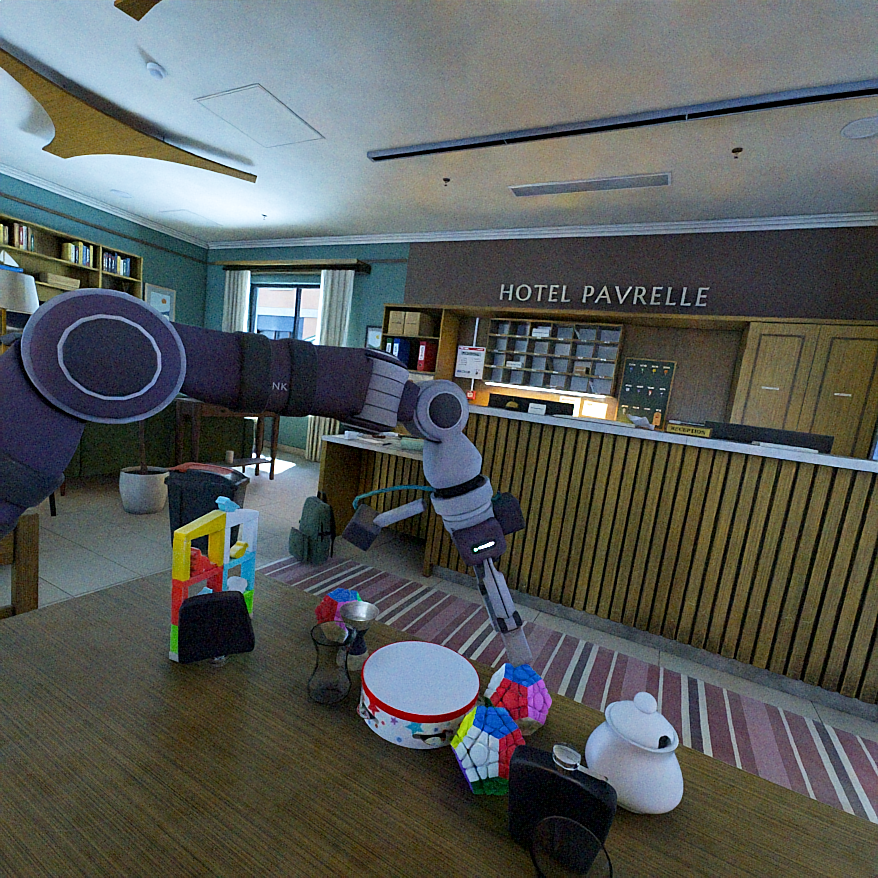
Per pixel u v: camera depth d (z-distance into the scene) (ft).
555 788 1.334
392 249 18.033
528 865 1.332
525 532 8.314
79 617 2.265
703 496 6.937
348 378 0.909
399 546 10.911
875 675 6.141
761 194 11.224
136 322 0.657
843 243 11.842
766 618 6.661
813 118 8.334
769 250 12.552
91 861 1.204
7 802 1.328
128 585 2.629
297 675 2.038
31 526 2.962
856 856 1.486
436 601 8.275
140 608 2.410
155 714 1.717
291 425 21.068
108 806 1.354
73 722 1.637
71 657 1.971
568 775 1.321
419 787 1.545
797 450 6.436
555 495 8.021
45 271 17.338
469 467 1.056
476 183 12.579
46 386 0.616
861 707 6.386
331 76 8.873
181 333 0.731
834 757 5.515
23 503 0.641
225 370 0.773
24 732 1.572
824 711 6.443
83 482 12.721
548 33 7.175
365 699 1.816
